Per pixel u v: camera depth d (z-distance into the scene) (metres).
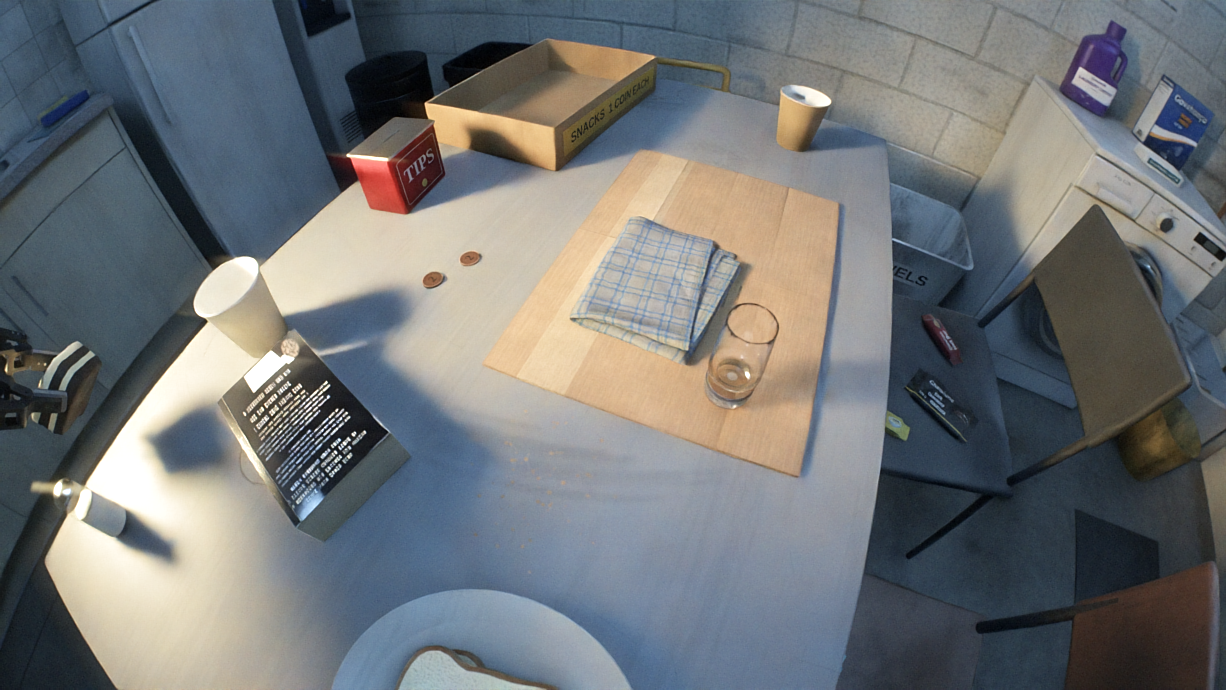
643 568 0.329
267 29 1.096
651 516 0.353
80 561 0.260
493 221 0.558
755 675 0.280
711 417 0.402
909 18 1.089
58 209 0.692
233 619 0.271
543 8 1.525
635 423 0.402
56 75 0.714
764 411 0.406
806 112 0.626
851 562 0.329
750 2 1.267
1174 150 0.746
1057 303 0.633
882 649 0.503
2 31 0.424
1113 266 0.509
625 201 0.580
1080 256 0.589
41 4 0.518
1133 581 0.855
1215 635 0.163
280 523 0.326
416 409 0.401
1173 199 0.631
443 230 0.548
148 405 0.379
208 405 0.387
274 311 0.416
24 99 0.629
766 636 0.297
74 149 0.681
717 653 0.291
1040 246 0.935
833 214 0.587
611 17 1.477
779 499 0.363
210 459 0.352
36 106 0.688
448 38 1.753
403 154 0.517
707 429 0.395
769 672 0.281
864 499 0.361
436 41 1.782
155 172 1.136
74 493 0.238
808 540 0.341
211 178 1.153
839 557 0.332
